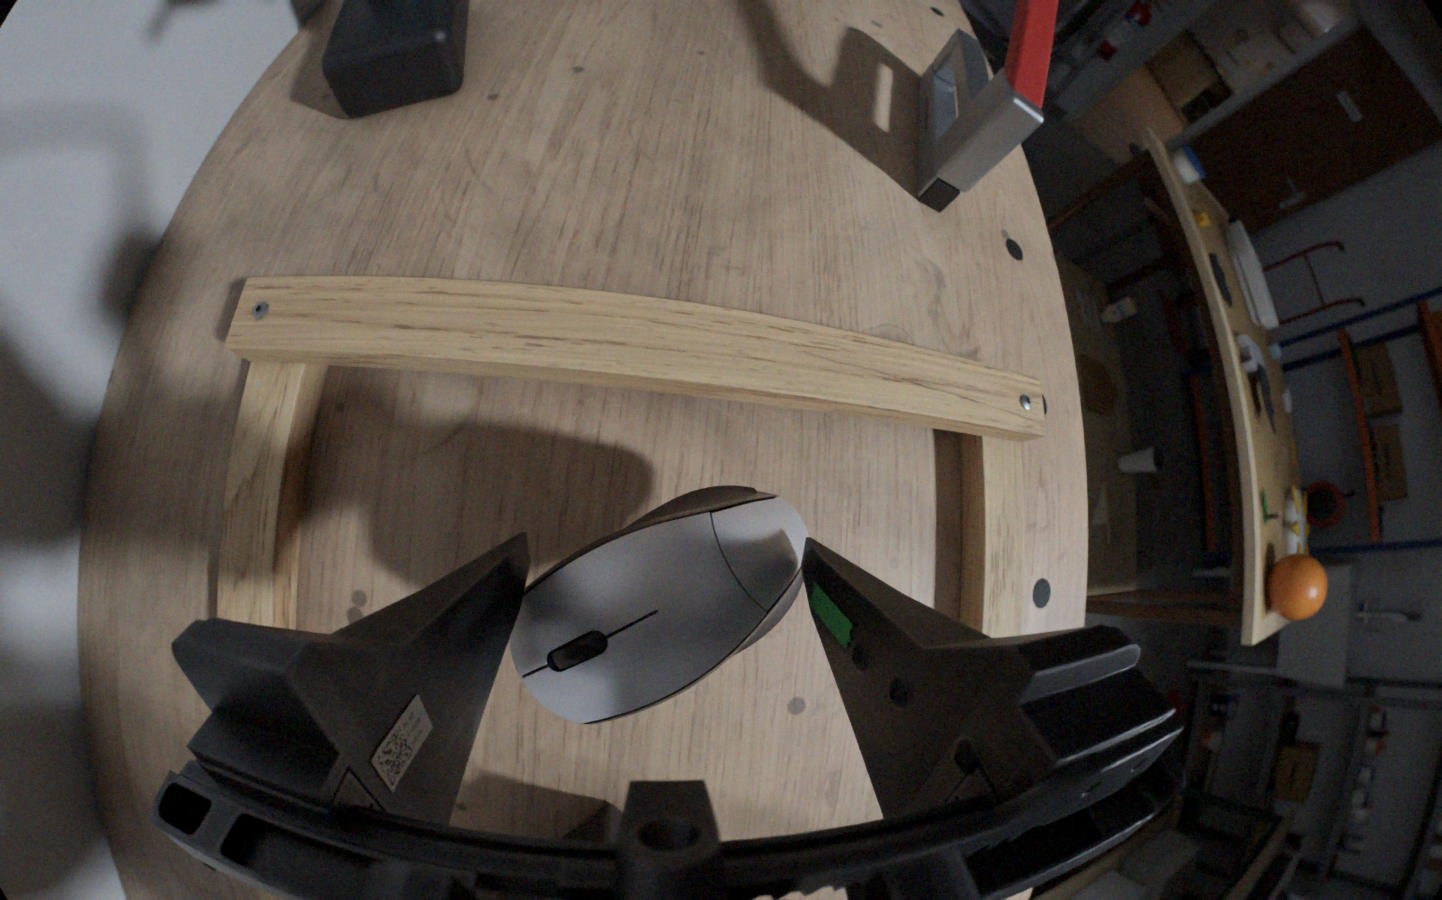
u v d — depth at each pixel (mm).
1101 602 978
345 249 165
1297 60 837
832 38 271
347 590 147
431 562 158
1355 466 1019
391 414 163
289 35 165
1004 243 269
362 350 131
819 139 241
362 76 147
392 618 69
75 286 86
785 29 260
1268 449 659
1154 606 818
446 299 141
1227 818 1221
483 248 182
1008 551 203
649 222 204
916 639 75
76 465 101
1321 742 887
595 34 219
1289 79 929
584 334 151
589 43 216
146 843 80
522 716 157
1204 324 740
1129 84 3002
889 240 239
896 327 228
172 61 91
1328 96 741
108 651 99
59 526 89
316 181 164
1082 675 51
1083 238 1785
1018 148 305
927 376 184
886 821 52
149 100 90
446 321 140
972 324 244
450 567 160
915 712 73
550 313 150
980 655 59
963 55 217
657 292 199
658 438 189
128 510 116
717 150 221
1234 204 1552
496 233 185
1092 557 1168
